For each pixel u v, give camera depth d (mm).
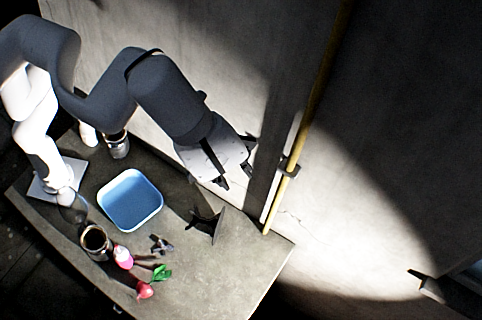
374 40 513
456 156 561
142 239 1037
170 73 458
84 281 1719
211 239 1069
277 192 893
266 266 1041
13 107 745
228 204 1142
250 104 777
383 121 609
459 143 541
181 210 1109
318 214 920
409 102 551
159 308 927
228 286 993
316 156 773
